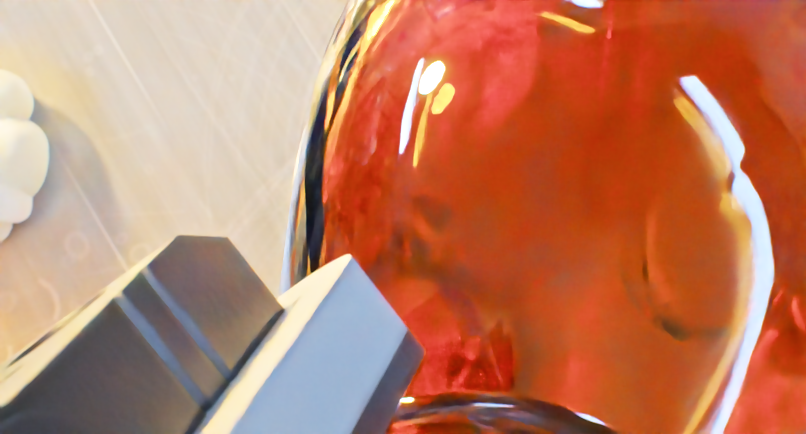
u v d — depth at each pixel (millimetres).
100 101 534
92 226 535
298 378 90
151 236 531
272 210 525
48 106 537
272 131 525
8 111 515
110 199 534
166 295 94
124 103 533
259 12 526
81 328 85
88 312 91
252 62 526
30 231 538
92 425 80
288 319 100
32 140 516
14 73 539
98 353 84
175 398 88
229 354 95
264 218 526
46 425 68
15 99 517
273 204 525
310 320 95
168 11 531
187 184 530
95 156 534
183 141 530
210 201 528
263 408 85
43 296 537
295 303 103
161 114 531
